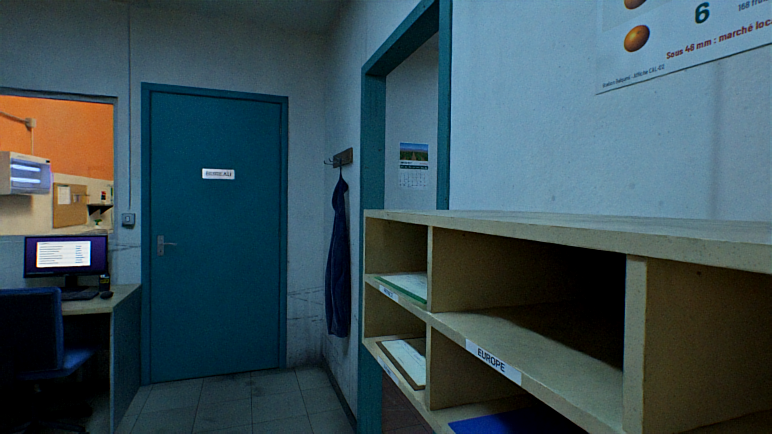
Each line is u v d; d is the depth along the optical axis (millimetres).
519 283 635
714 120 550
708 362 296
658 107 625
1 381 1906
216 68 2946
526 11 919
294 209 3161
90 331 2680
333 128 2908
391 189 3433
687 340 287
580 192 768
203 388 2801
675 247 250
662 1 617
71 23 2645
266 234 3096
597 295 691
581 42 768
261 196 3077
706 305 293
